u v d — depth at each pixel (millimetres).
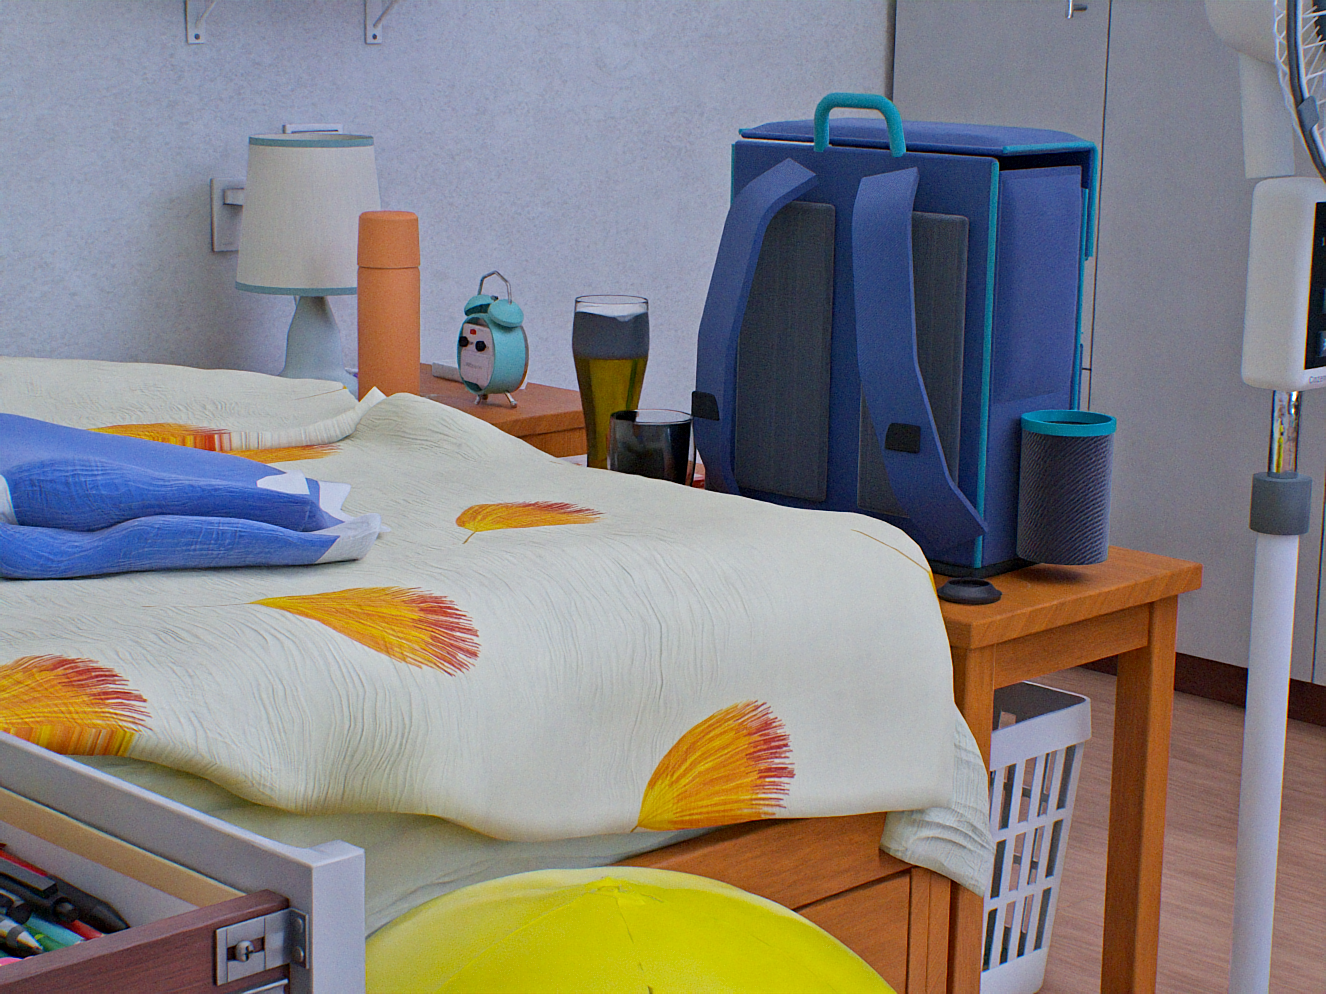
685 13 3507
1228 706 3569
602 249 3463
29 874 920
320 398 2549
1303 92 1878
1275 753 2146
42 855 951
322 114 3097
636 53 3453
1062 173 2317
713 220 3608
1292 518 2099
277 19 3030
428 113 3213
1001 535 2329
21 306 2845
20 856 963
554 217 3392
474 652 1768
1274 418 2100
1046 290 2309
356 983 860
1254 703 2143
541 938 1335
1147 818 2430
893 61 3831
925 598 2094
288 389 2587
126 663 1618
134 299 2948
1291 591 2122
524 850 1861
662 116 3506
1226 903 2797
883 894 2110
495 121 3294
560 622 1831
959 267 2258
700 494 2185
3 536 1820
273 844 857
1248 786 2158
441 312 3278
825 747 2007
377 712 1693
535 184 3359
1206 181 3443
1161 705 2418
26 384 2503
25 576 1830
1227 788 3201
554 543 1928
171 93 2941
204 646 1666
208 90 2976
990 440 2294
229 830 870
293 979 852
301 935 844
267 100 3037
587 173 3422
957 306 2265
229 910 835
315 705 1669
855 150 2334
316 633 1708
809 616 1989
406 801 1701
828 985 1357
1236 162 3407
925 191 2286
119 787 916
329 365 2919
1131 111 3513
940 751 2082
